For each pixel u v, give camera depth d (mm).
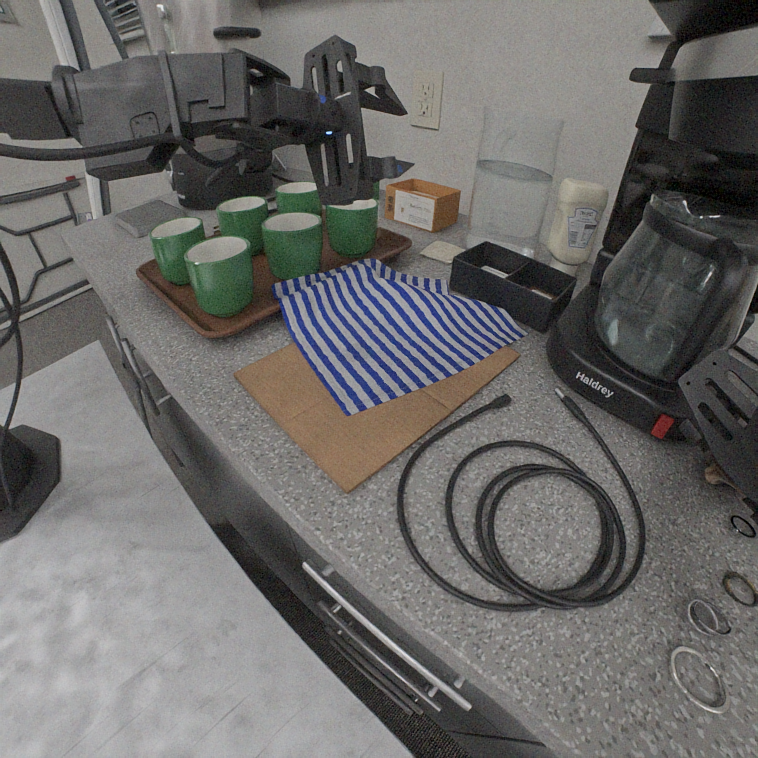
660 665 183
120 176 223
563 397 349
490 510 266
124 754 246
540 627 205
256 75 236
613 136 477
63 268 2131
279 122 252
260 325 429
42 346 1845
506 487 279
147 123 196
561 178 571
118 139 195
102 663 288
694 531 247
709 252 235
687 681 177
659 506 265
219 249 432
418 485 286
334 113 277
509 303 444
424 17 559
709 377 223
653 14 385
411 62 625
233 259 382
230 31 499
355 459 296
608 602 213
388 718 787
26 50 1599
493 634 204
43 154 160
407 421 326
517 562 240
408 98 676
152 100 192
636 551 239
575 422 334
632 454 306
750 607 206
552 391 363
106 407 535
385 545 250
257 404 341
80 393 554
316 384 355
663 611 205
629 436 321
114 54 1425
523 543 250
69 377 581
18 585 331
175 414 733
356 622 550
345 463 293
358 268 465
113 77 183
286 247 442
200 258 422
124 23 1166
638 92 427
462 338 411
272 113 242
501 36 501
